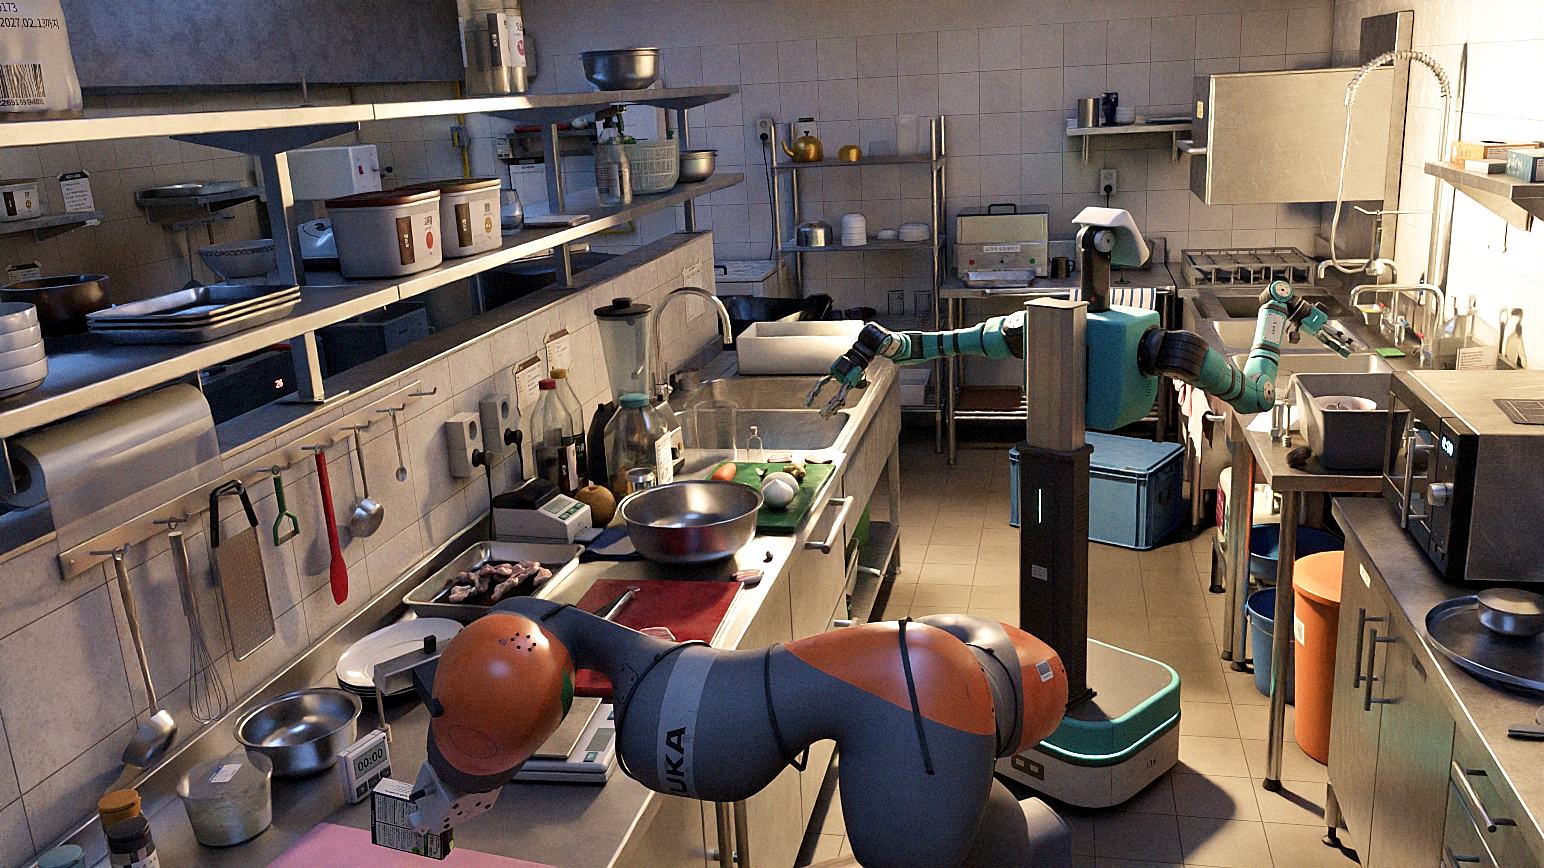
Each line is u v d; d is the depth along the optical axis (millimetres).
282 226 2112
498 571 2441
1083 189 6083
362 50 5358
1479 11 3646
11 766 1513
